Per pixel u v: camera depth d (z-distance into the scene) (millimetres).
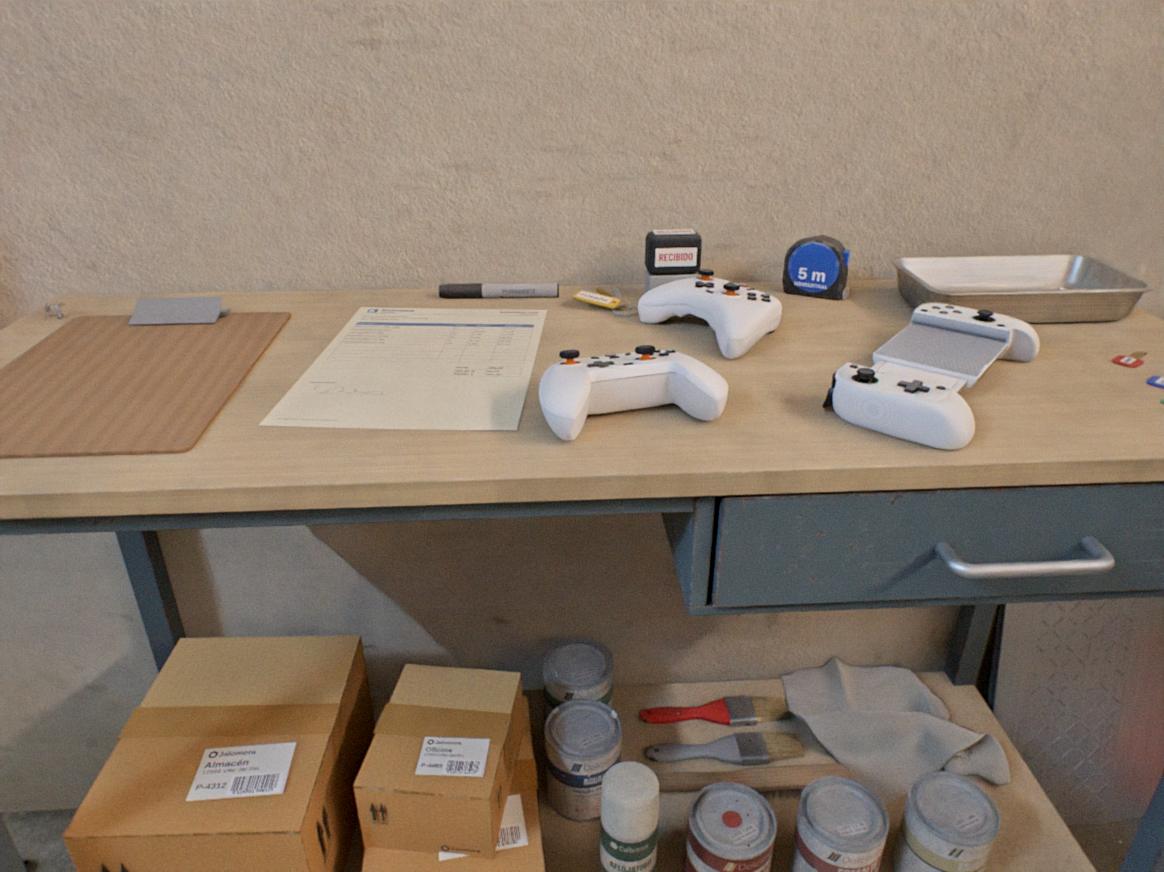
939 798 984
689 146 963
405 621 1251
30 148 920
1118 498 653
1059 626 1261
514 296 969
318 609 1231
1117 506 656
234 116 918
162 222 965
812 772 1114
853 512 643
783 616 1292
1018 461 628
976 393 736
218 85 903
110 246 974
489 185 969
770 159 975
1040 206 1021
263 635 1247
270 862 880
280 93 911
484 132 942
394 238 990
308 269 1000
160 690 1035
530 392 738
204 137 926
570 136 950
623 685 1337
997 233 1033
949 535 659
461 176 962
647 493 619
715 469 616
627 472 612
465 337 858
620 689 1297
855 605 696
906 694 1270
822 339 854
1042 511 654
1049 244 1044
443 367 788
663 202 990
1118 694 1297
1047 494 647
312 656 1089
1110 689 1294
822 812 967
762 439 659
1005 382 757
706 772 1113
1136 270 1067
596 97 932
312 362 800
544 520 1184
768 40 917
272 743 960
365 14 881
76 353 810
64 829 1351
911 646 1337
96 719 1301
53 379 754
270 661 1082
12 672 1249
